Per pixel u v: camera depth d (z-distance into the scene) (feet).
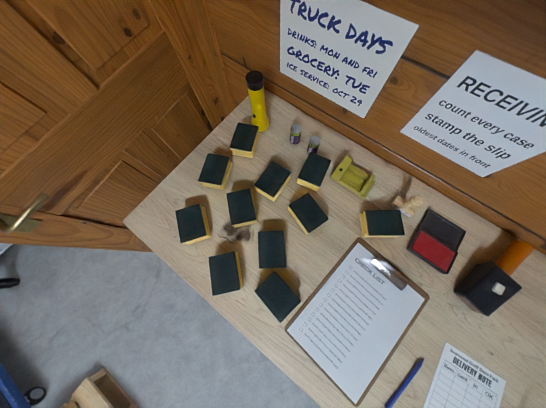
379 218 1.720
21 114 1.483
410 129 1.619
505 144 1.288
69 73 1.586
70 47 1.542
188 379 3.928
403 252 1.771
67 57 1.555
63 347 4.130
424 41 1.147
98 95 1.825
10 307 4.378
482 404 1.437
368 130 1.910
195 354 4.053
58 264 4.641
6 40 1.260
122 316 4.287
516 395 1.452
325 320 1.606
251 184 1.995
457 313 1.618
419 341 1.564
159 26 2.006
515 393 1.456
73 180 2.001
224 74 2.622
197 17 2.072
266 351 1.561
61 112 1.688
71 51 1.558
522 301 1.637
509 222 1.736
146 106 2.272
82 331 4.213
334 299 1.652
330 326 1.593
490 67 1.055
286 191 1.966
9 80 1.369
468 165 1.552
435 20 1.053
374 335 1.569
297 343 1.565
